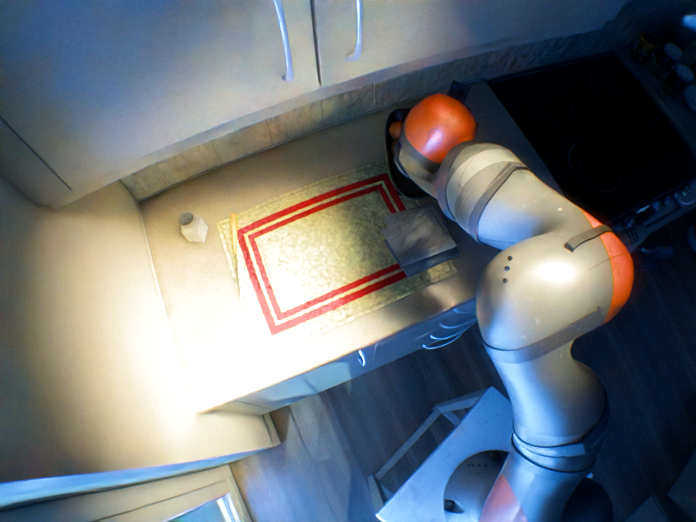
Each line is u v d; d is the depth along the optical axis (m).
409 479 0.990
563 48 1.285
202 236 1.087
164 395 0.825
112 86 0.463
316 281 1.064
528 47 1.223
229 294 1.058
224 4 0.436
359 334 1.022
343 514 1.672
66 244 0.639
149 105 0.519
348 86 0.678
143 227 1.122
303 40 0.534
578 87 1.309
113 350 0.680
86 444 0.477
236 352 1.009
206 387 0.980
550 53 1.289
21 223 0.510
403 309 1.042
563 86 1.309
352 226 1.113
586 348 1.896
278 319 1.032
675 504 1.610
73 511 0.652
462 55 0.708
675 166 1.206
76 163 0.540
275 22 0.489
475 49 0.705
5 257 0.448
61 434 0.433
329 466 1.744
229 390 0.978
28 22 0.337
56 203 0.610
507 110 1.275
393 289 1.055
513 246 0.527
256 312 1.038
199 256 1.094
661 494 1.631
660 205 1.227
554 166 1.197
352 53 0.589
